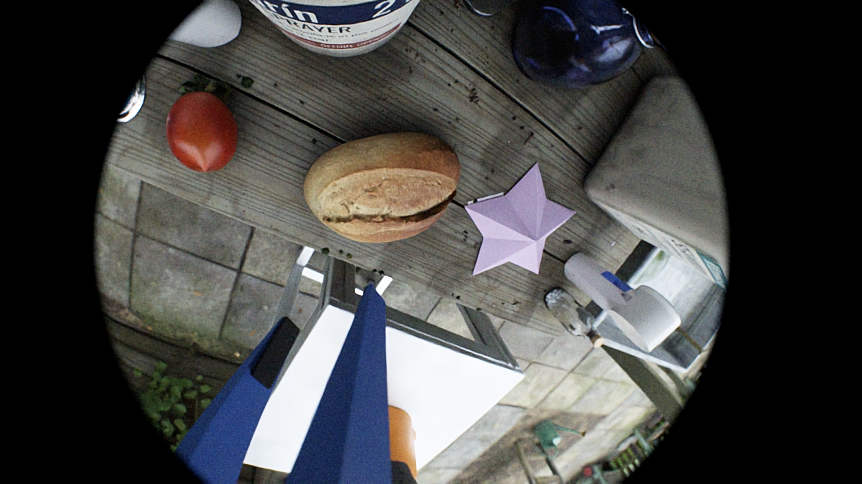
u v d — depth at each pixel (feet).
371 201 0.708
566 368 6.774
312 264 4.136
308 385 1.307
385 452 0.212
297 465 0.176
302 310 4.461
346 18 0.410
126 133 0.713
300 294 4.322
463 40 0.805
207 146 0.621
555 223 1.091
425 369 1.407
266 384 0.343
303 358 1.223
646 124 0.874
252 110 0.782
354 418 0.201
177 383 3.607
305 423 1.440
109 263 3.459
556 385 7.073
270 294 4.221
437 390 1.507
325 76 0.782
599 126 1.012
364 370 0.249
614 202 0.927
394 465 1.232
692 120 0.710
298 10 0.368
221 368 4.412
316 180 0.737
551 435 7.434
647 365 3.004
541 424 7.789
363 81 0.808
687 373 9.631
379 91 0.829
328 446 0.180
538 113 0.949
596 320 1.576
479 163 0.991
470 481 9.083
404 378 1.408
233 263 3.883
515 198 1.049
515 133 0.966
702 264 0.728
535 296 1.345
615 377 7.688
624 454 12.491
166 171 0.798
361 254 1.063
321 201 0.741
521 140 0.982
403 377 1.403
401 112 0.868
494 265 1.166
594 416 8.715
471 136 0.943
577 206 1.157
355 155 0.697
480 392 1.598
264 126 0.809
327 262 1.570
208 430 0.259
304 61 0.753
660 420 11.734
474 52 0.826
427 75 0.833
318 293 4.380
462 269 1.186
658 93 0.853
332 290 1.216
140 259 3.561
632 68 0.938
